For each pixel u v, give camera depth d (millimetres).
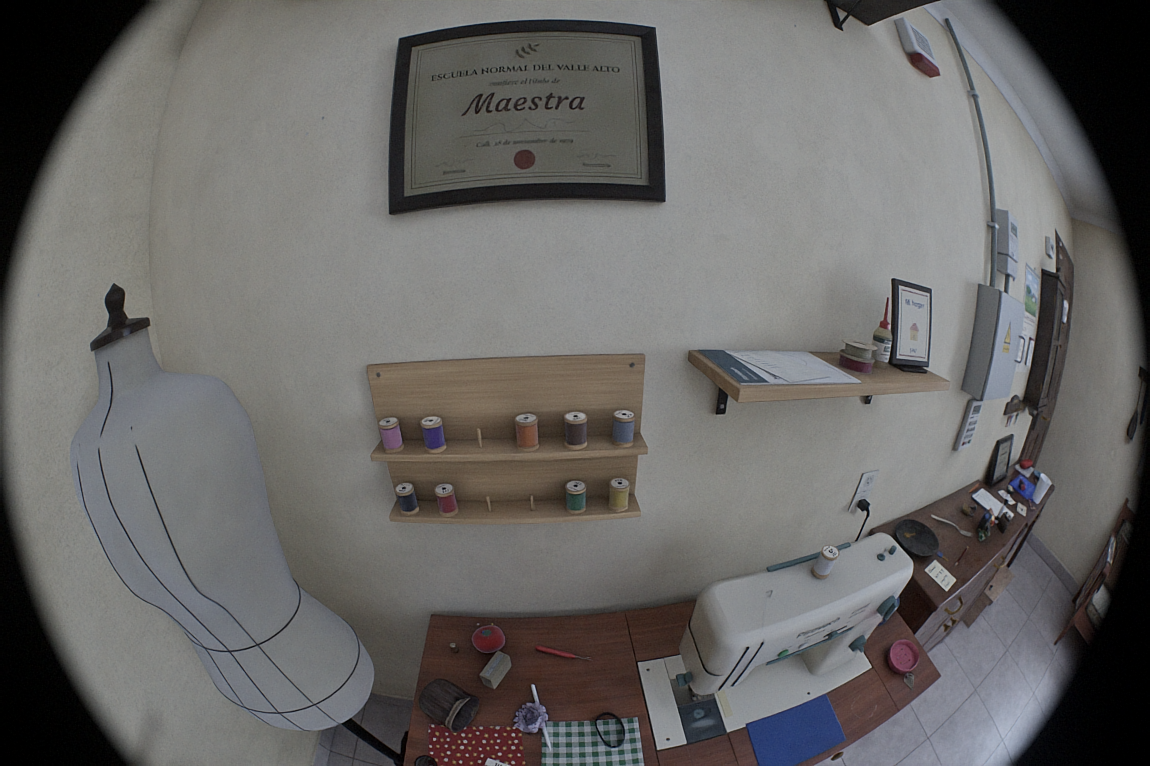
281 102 344
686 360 569
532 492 618
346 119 385
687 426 612
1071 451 679
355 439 576
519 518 577
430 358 537
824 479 695
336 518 636
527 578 717
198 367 492
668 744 428
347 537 655
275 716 284
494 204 465
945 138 400
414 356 534
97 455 129
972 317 582
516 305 520
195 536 216
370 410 559
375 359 530
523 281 509
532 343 542
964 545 599
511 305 520
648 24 362
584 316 533
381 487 614
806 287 536
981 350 568
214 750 237
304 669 337
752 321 553
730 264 517
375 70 358
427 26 337
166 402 213
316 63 328
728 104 420
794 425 633
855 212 487
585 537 683
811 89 399
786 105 416
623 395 566
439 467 589
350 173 421
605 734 461
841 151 444
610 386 559
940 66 301
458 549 676
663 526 690
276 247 443
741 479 666
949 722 427
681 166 460
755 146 447
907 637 480
